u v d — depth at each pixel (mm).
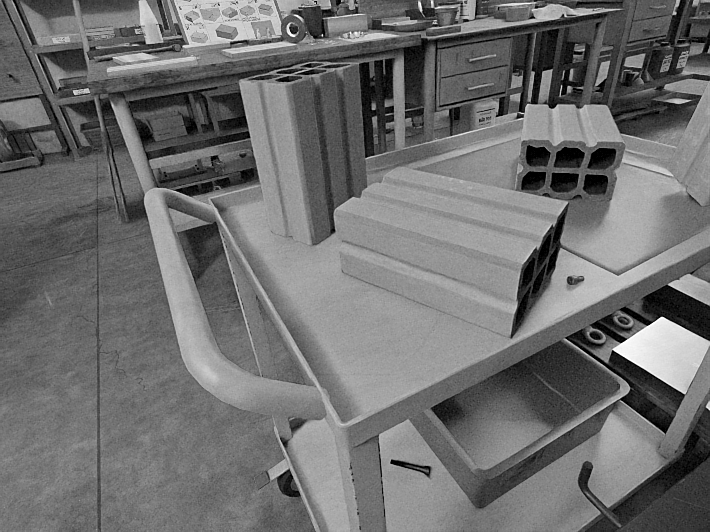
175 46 1796
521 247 369
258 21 1914
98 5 3354
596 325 1267
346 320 437
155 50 1802
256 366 1386
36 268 2022
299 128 487
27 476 1118
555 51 3173
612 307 414
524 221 402
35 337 1594
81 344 1541
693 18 4659
